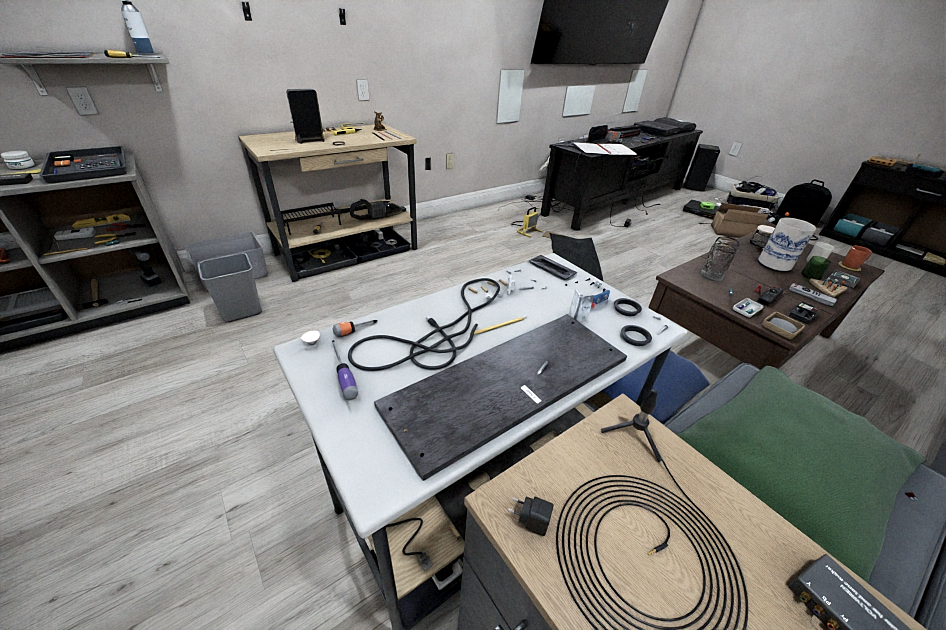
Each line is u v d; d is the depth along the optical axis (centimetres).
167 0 185.5
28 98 176.3
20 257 176.6
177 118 208.9
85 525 127.0
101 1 174.3
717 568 57.0
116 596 112.5
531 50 310.3
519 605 59.7
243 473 143.9
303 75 231.6
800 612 53.1
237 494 137.6
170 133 210.3
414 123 285.4
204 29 197.7
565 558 56.7
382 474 66.9
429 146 301.5
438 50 269.1
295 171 255.6
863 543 86.9
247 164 238.1
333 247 282.4
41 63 157.4
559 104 354.4
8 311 191.5
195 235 241.2
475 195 350.3
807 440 102.3
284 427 160.4
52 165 180.0
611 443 73.1
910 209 322.5
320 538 127.7
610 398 156.6
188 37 195.9
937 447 169.9
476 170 338.4
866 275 197.8
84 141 193.3
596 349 93.1
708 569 56.7
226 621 109.3
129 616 109.1
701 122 428.8
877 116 323.0
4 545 121.3
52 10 167.9
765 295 173.1
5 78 169.9
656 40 384.0
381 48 248.2
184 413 163.3
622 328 100.5
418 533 101.8
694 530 61.0
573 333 97.4
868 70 319.1
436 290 246.0
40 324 187.7
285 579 118.1
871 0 306.4
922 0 287.2
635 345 97.4
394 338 93.9
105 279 221.2
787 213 356.6
